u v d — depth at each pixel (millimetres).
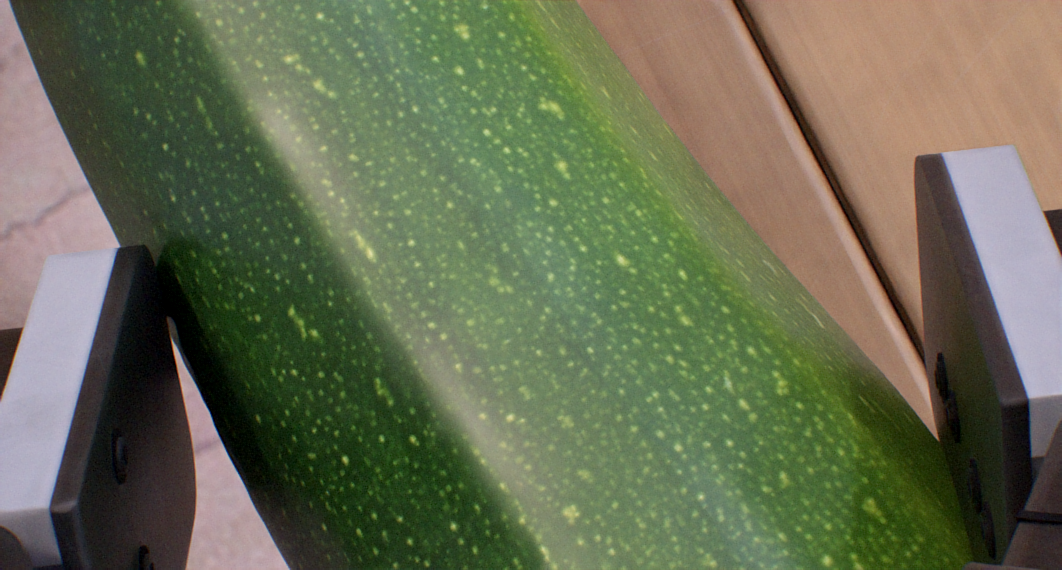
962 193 181
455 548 180
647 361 180
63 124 200
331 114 184
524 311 181
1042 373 159
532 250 182
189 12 187
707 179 199
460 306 181
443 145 184
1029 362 161
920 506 181
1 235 308
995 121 298
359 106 184
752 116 300
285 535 192
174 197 190
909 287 300
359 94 185
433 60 186
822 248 301
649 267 184
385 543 183
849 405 184
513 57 188
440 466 180
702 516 176
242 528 308
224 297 188
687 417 178
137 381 182
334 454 184
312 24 186
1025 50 297
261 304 186
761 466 178
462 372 180
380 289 182
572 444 178
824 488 179
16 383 173
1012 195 180
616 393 178
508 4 190
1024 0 297
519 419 179
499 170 184
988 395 163
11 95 307
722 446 178
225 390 192
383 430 182
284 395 186
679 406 178
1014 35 297
